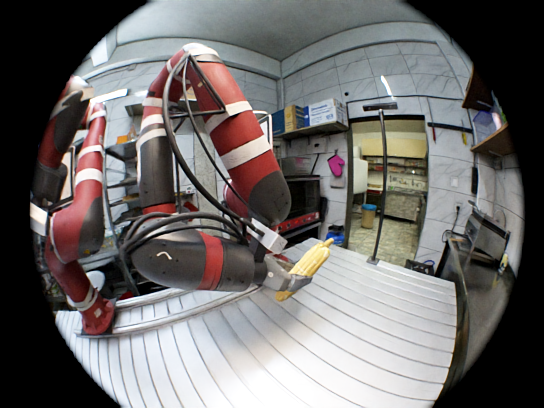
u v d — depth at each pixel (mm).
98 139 184
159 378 131
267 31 1021
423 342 179
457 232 724
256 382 199
